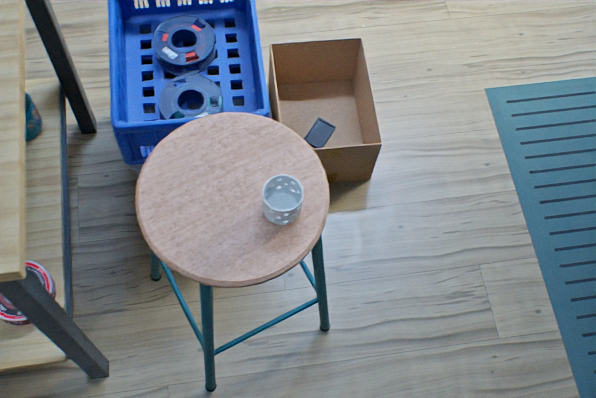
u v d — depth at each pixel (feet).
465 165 6.486
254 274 3.787
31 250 5.239
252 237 3.873
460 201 6.335
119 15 5.261
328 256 6.075
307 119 6.591
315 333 5.798
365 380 5.658
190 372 5.632
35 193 5.427
